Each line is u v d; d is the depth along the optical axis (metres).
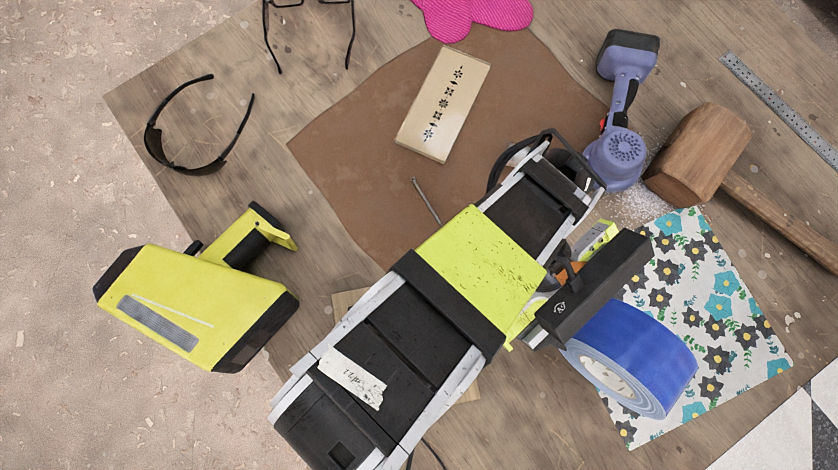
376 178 0.700
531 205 0.337
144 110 0.729
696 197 0.628
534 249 0.304
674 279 0.663
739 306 0.655
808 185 0.691
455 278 0.248
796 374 0.636
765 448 0.616
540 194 0.357
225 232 0.634
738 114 0.716
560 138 0.400
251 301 0.576
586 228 0.682
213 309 0.571
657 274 0.664
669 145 0.659
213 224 0.690
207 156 0.712
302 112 0.725
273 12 0.762
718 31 0.745
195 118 0.725
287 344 0.652
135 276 0.582
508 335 0.472
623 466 0.615
